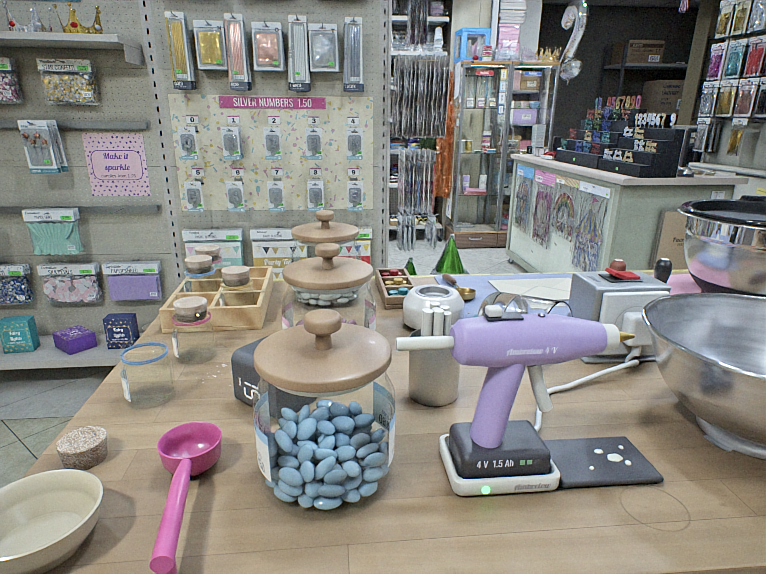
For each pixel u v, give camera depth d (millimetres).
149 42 2166
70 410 2163
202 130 2241
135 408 548
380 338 428
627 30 6537
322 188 2258
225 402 561
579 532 391
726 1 3550
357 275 594
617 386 602
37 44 1984
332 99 2253
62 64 2038
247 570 356
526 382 609
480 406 431
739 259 806
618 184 2675
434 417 537
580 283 673
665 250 2744
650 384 607
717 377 433
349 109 2274
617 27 6513
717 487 440
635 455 467
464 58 4391
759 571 366
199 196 2219
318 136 2186
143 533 387
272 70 2145
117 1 2056
